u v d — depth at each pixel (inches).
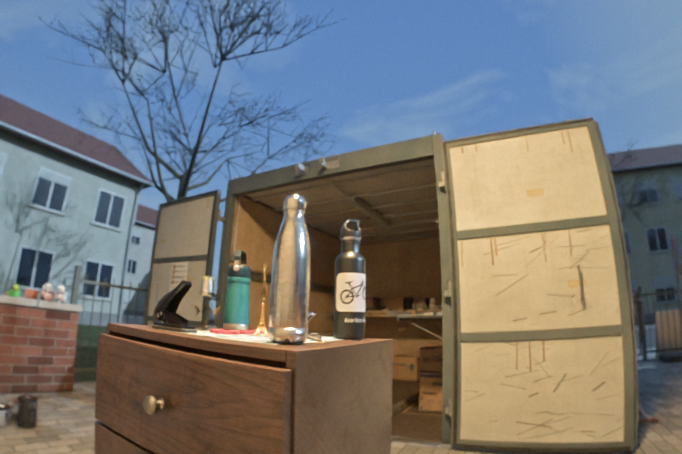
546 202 81.50
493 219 87.24
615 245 70.40
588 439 62.48
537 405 70.37
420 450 77.30
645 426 70.01
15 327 87.50
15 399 65.62
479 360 79.88
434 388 115.10
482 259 86.12
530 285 78.73
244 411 17.85
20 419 60.69
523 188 85.23
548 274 77.24
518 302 79.11
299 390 17.90
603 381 64.67
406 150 109.19
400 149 110.31
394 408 112.85
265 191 147.09
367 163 114.85
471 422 76.40
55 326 99.91
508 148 89.62
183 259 140.81
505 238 84.56
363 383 25.02
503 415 73.39
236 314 36.48
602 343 67.07
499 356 77.87
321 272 202.71
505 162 89.17
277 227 170.20
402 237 221.97
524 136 88.14
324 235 210.69
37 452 51.49
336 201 154.82
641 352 170.95
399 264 221.00
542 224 80.35
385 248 228.39
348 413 22.42
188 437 19.32
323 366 20.37
